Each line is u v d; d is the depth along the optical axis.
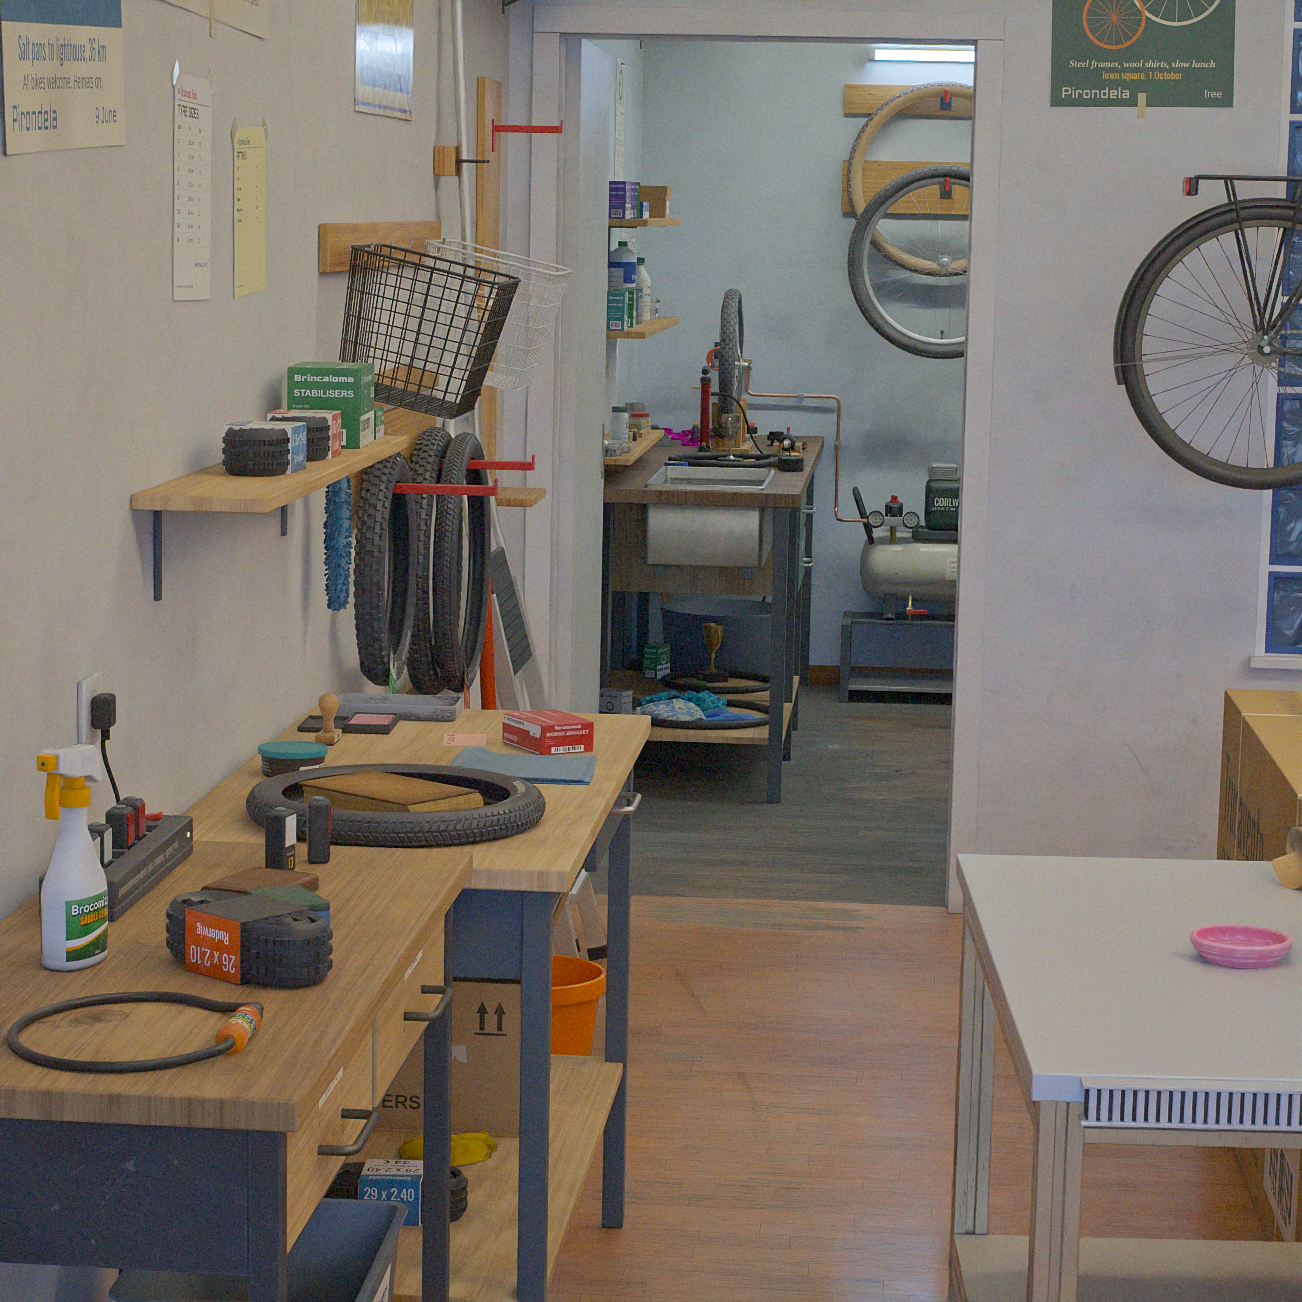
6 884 3.385
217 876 3.546
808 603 10.908
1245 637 7.313
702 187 10.796
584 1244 5.025
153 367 3.967
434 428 5.905
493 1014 4.625
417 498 5.729
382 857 3.668
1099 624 7.338
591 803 4.287
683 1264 4.940
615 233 9.962
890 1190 5.335
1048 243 7.225
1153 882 4.211
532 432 7.378
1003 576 7.341
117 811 3.465
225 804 4.224
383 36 5.549
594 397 8.094
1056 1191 3.305
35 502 3.450
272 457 4.145
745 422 10.272
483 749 4.604
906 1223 5.162
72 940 3.088
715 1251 5.005
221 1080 2.727
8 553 3.353
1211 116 7.153
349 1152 2.907
